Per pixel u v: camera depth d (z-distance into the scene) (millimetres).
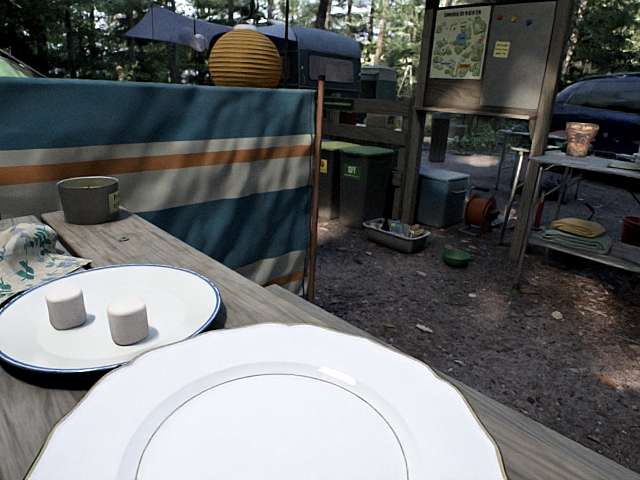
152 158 1040
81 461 215
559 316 1971
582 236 2116
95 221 646
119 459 221
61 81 843
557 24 2209
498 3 2423
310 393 292
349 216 3161
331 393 294
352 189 3073
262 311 418
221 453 238
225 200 1236
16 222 637
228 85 1479
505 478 215
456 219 3387
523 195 2546
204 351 317
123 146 975
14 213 851
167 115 1039
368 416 274
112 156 962
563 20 2183
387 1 21108
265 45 1460
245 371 307
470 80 2651
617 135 5496
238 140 1207
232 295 447
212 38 10599
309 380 305
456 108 2761
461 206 3388
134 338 344
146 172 1041
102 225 645
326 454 242
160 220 1098
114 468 215
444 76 2766
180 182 1109
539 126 2395
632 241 2863
